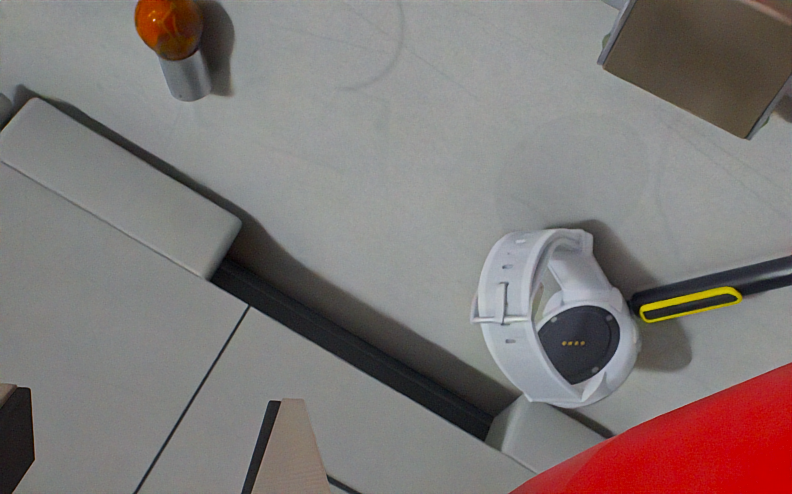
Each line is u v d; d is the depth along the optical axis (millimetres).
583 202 422
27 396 165
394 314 511
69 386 417
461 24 377
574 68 377
